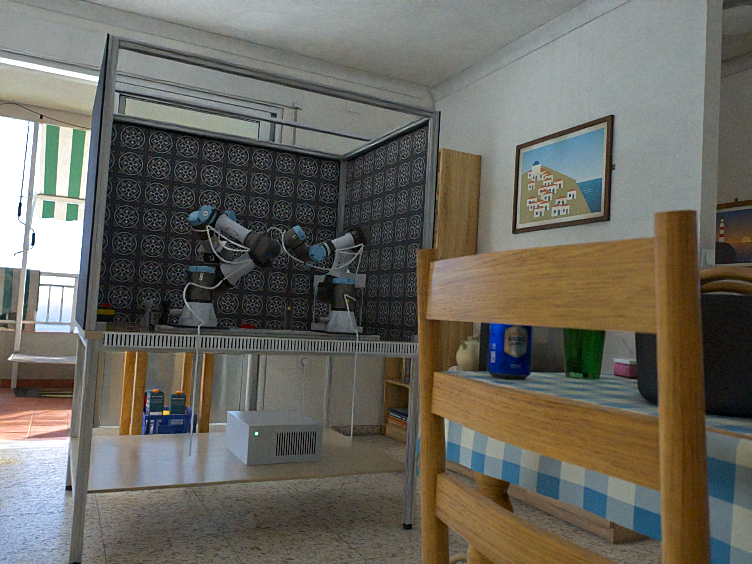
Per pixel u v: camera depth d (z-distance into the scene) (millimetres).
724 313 661
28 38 3450
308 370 4155
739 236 3709
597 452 488
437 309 717
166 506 2581
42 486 2752
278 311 3207
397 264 2784
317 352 2311
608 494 674
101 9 3589
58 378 5714
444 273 706
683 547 417
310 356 4163
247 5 3475
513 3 3284
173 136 2987
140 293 2906
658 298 431
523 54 3744
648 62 2923
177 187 2991
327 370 3284
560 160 3391
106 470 2228
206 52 3897
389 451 3866
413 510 2483
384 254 2903
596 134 3170
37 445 3469
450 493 705
